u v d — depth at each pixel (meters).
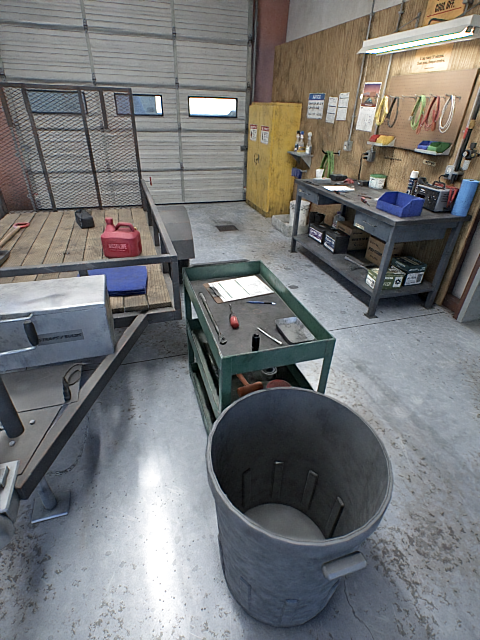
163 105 5.615
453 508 1.633
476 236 3.024
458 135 2.838
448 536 1.524
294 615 1.157
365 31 3.676
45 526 1.511
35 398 1.461
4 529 1.035
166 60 5.324
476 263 2.869
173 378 2.350
